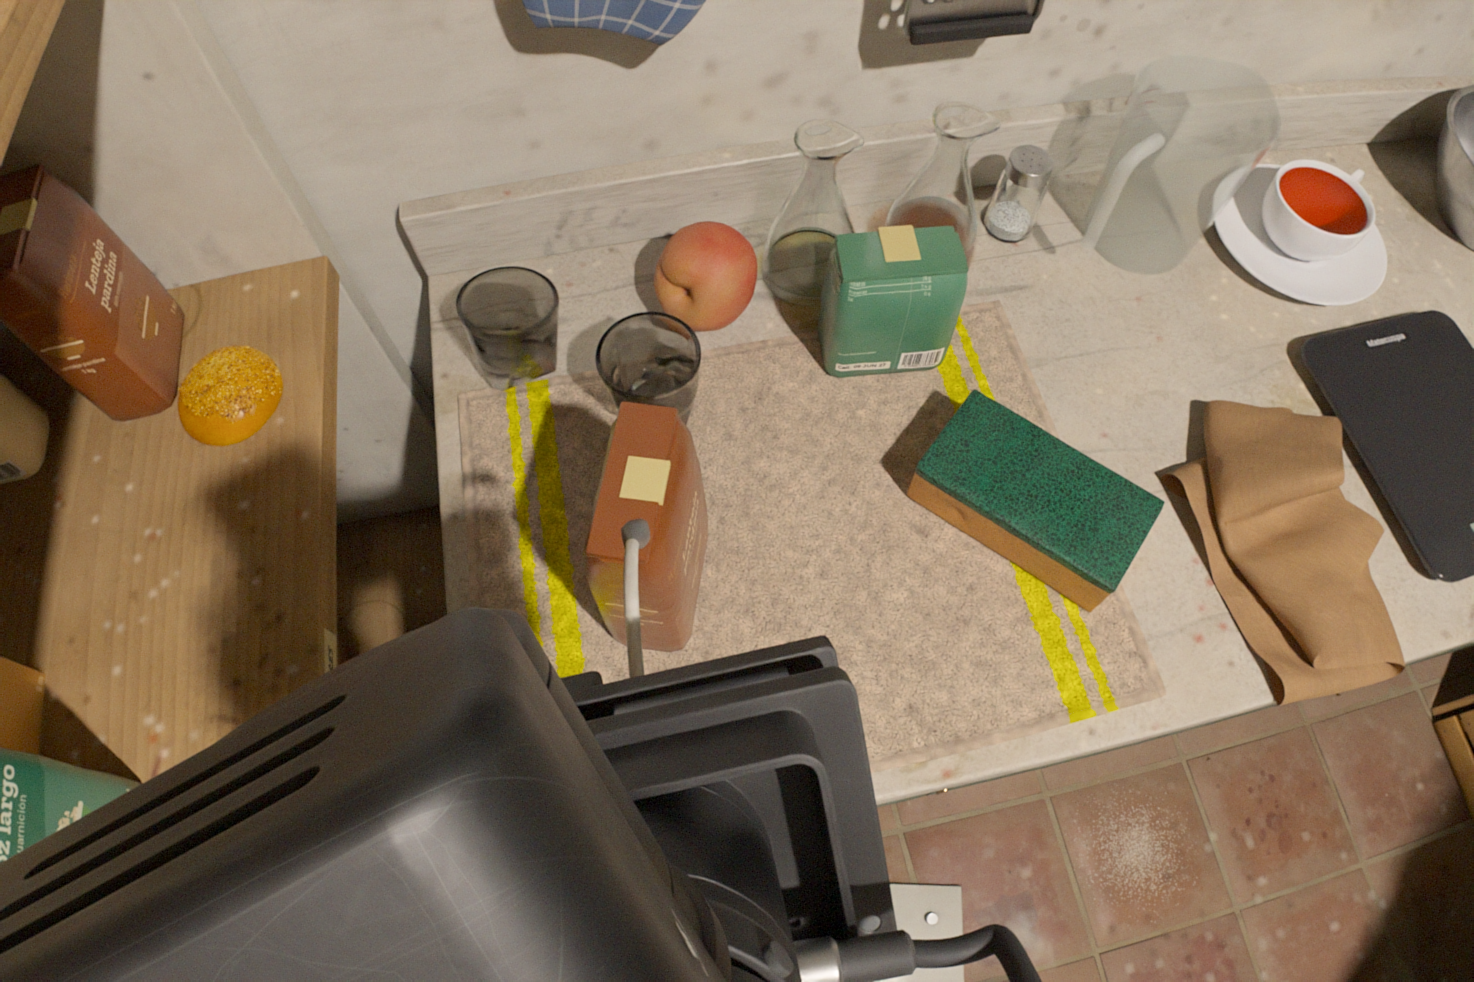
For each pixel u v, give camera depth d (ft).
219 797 0.191
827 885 0.611
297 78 1.782
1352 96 2.319
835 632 1.835
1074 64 2.191
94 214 1.664
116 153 1.679
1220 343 2.178
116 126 1.623
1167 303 2.236
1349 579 1.775
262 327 1.992
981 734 1.736
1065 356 2.162
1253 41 2.205
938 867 4.325
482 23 1.774
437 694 0.183
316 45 1.724
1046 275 2.278
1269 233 2.249
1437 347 2.104
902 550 1.917
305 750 0.196
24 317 1.509
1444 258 2.320
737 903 0.453
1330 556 1.797
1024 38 2.088
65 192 1.581
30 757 1.233
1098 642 1.817
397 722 0.178
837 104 2.177
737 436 2.052
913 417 2.069
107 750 1.551
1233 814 4.395
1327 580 1.759
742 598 1.871
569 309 2.245
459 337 2.209
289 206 1.931
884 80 2.135
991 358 2.144
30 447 1.777
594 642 1.831
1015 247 2.323
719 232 2.023
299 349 1.961
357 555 3.285
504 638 0.230
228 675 1.619
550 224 2.218
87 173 1.701
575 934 0.172
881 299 1.859
